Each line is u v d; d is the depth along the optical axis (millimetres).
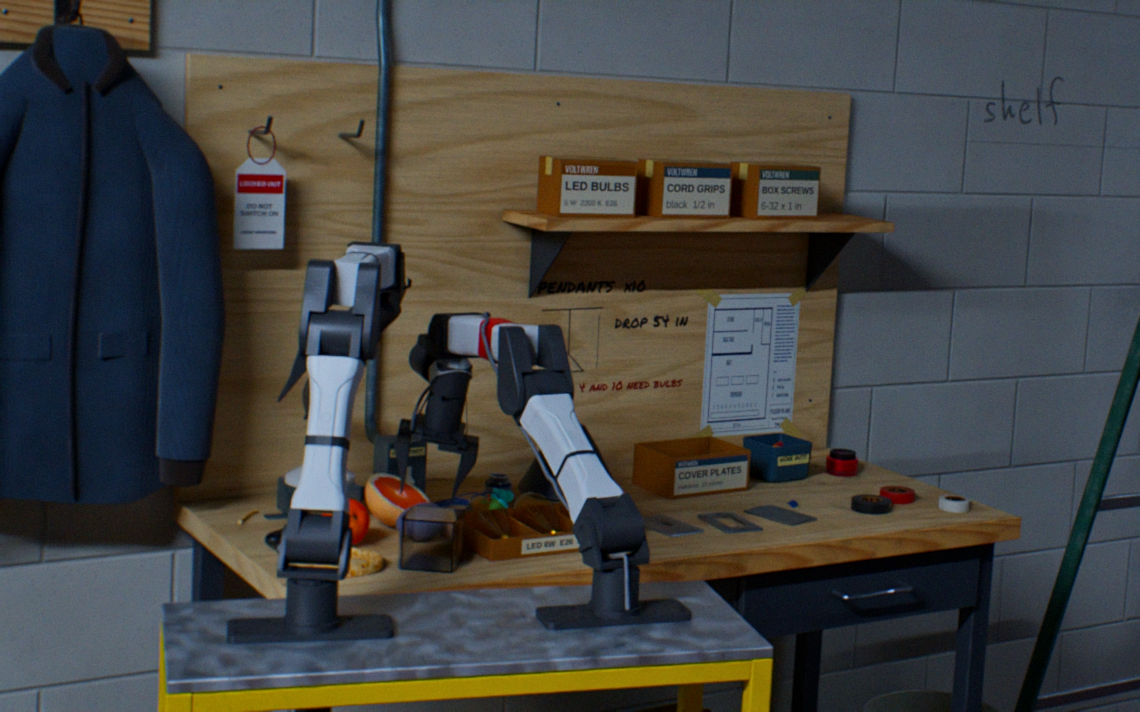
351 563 2590
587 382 3276
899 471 3767
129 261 2654
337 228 2960
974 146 3766
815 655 3599
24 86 2543
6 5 2619
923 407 3782
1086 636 4168
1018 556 4004
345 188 2959
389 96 2981
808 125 3486
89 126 2590
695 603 2446
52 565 2787
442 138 3046
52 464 2642
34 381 2606
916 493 3268
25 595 2769
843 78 3544
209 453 2754
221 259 2855
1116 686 3894
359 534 2653
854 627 3753
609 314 3283
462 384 2705
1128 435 4158
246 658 2111
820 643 3602
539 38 3148
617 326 3296
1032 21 3813
